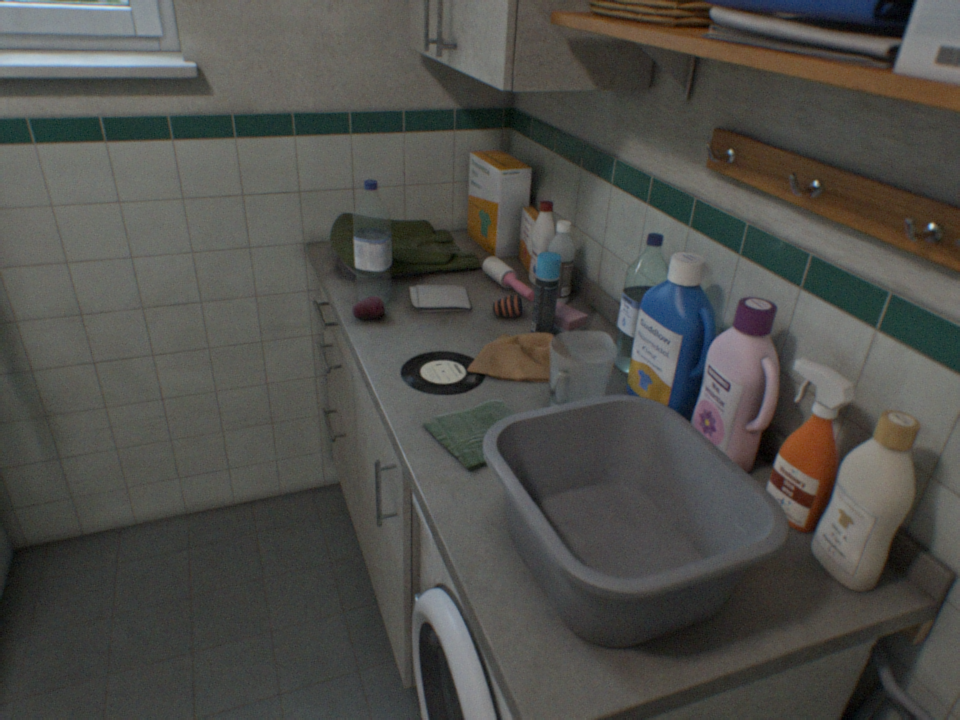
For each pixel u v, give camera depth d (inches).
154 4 70.44
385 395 53.69
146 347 79.68
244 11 67.83
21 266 71.28
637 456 44.42
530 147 78.45
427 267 73.30
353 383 70.54
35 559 84.57
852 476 37.44
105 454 84.13
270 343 84.79
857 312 41.22
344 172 78.15
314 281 83.00
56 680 71.17
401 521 57.42
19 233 69.82
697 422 48.44
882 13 27.64
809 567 40.24
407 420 50.96
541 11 50.78
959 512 37.19
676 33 38.36
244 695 70.45
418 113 77.95
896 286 39.01
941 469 37.76
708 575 31.73
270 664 73.54
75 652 73.96
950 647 38.87
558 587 35.02
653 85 56.69
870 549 37.46
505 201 76.10
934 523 38.62
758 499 36.36
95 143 68.41
